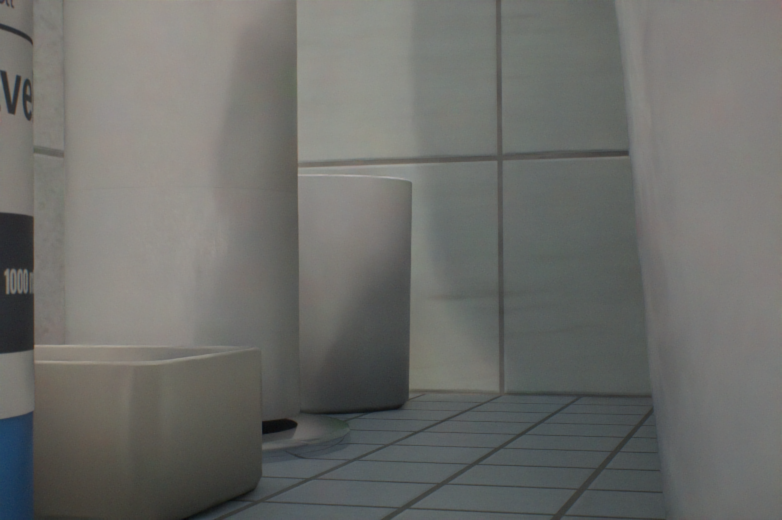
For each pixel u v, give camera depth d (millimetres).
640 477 466
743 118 220
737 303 229
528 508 404
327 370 692
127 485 363
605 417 669
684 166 243
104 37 528
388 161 826
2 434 298
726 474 240
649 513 394
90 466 366
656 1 250
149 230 521
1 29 299
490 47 808
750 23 216
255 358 432
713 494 246
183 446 379
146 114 521
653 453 530
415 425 639
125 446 363
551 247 795
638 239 294
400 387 722
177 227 521
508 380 802
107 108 527
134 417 364
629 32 276
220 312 525
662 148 256
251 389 429
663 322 267
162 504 367
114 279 525
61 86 764
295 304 563
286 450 516
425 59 820
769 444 223
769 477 225
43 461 370
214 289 524
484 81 808
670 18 243
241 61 532
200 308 522
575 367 790
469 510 402
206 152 524
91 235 531
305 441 524
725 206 229
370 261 700
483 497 425
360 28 832
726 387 236
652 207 267
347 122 834
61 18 765
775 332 219
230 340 527
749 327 225
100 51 529
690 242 244
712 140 231
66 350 467
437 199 817
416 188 821
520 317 800
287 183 555
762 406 224
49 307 748
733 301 230
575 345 790
